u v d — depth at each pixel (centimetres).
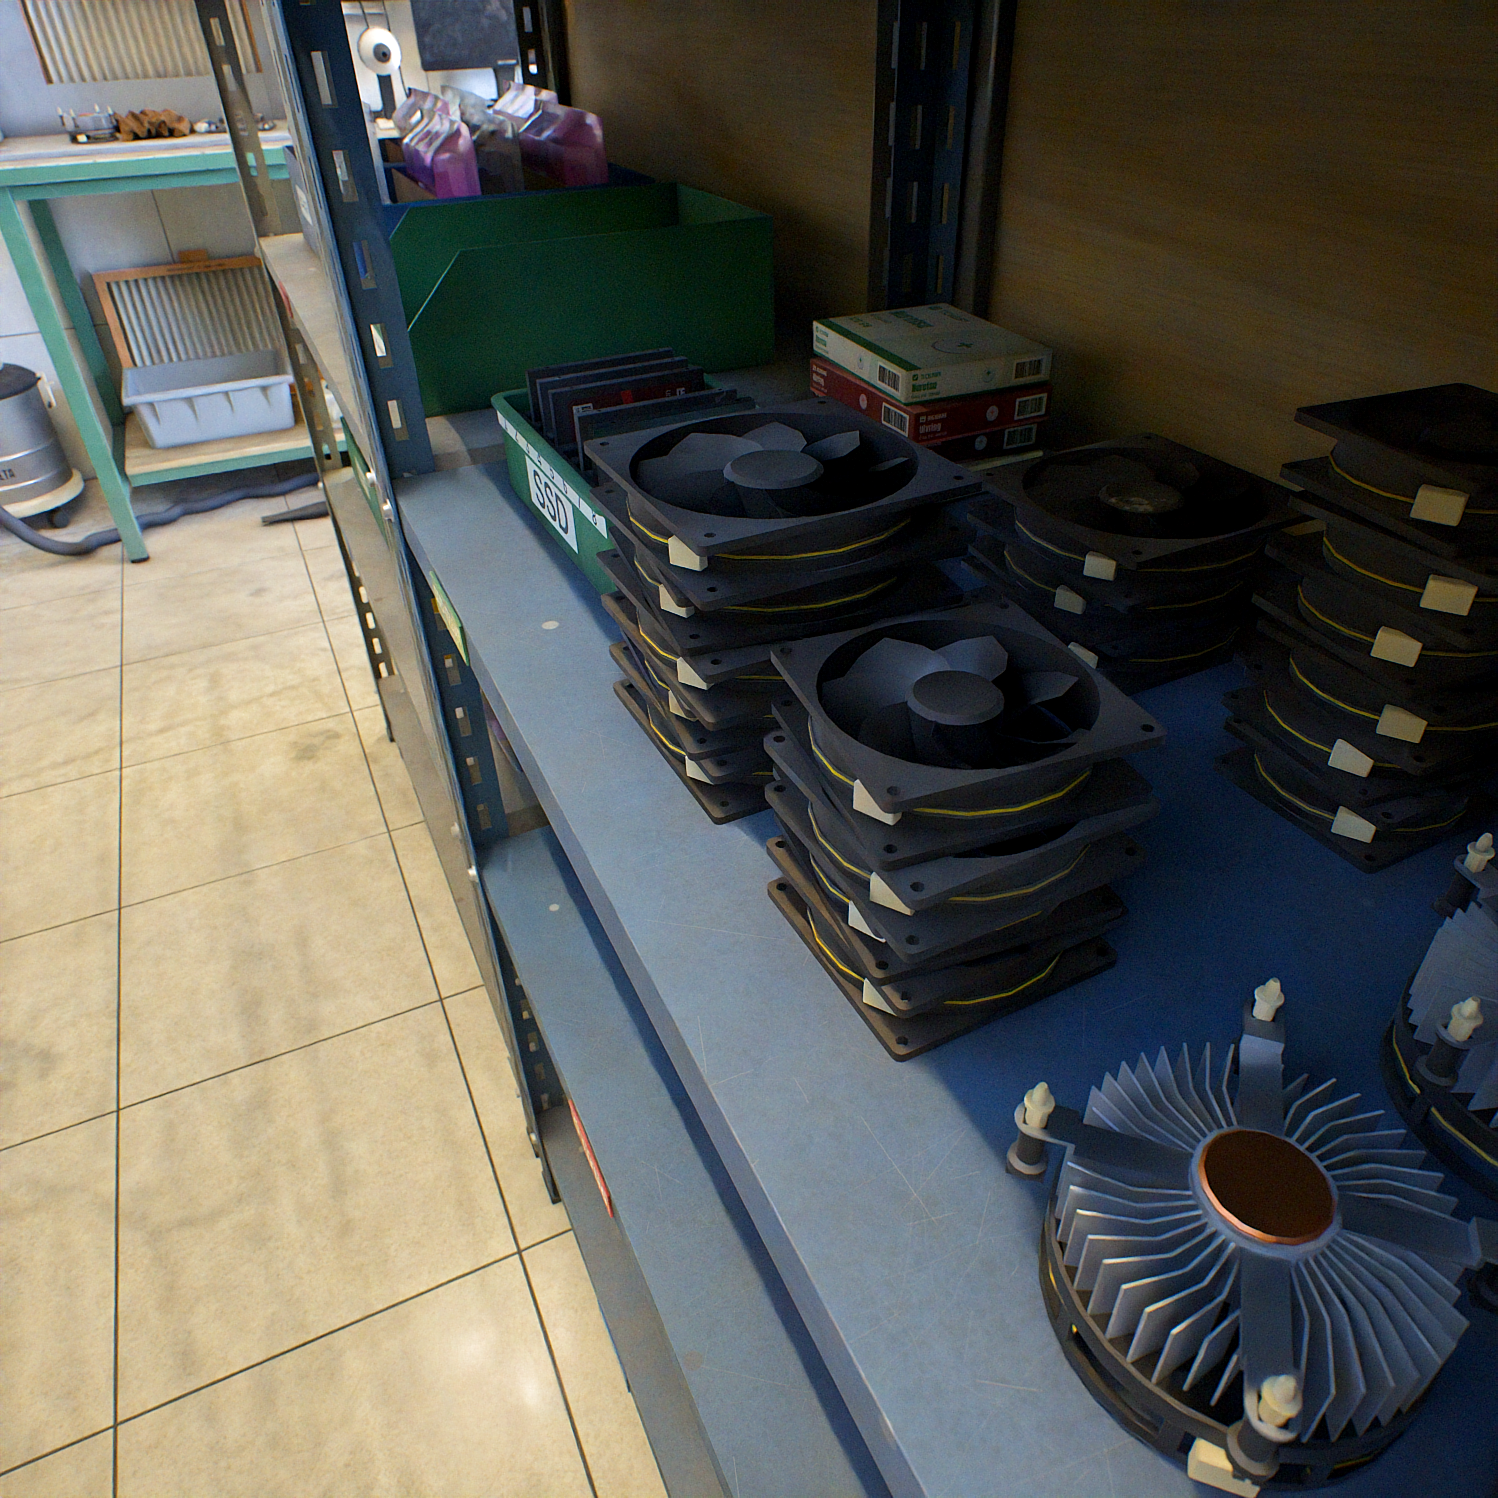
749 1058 35.0
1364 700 39.3
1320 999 36.4
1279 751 43.7
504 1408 105.4
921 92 78.6
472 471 77.5
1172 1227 25.4
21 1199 124.9
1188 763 47.3
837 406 48.8
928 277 86.3
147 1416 105.5
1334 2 53.6
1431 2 49.6
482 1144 129.4
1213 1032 35.4
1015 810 31.3
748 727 45.2
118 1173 127.5
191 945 157.4
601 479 61.5
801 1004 36.8
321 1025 144.7
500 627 58.7
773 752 36.0
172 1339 111.5
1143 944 38.7
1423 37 50.3
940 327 72.9
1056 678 35.8
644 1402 94.6
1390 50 51.8
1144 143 66.3
